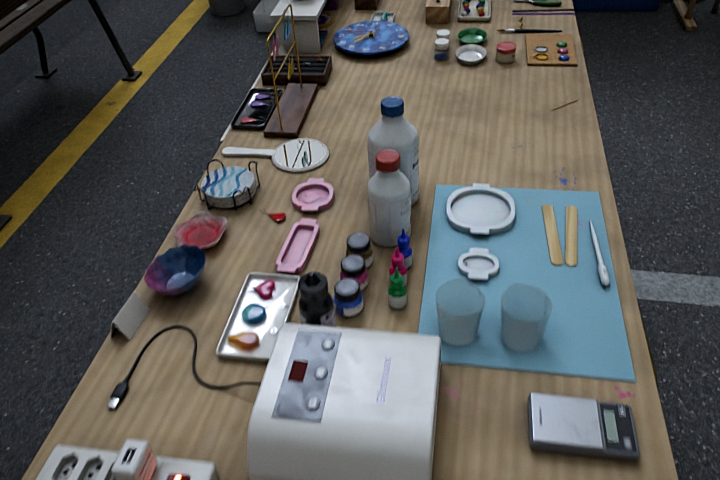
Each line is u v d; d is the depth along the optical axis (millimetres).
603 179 1128
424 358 736
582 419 749
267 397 708
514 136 1249
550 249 994
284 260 1011
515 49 1469
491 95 1376
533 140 1234
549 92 1370
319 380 720
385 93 1411
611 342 854
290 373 730
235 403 818
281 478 691
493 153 1209
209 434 786
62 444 789
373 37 1583
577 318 889
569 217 1049
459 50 1527
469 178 1154
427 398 695
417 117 1325
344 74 1491
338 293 892
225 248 1048
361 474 672
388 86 1434
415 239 1037
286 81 1458
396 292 903
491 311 907
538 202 1087
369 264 988
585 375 817
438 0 1667
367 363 735
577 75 1418
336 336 768
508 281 950
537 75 1430
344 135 1289
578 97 1346
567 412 757
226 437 781
